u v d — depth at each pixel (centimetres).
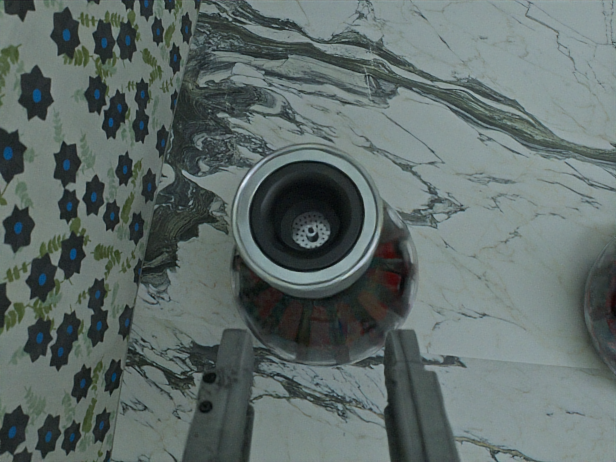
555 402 36.4
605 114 41.8
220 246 41.7
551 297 38.4
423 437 14.1
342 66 45.0
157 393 39.1
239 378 16.3
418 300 39.3
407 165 42.1
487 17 45.1
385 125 43.2
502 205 40.6
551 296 38.4
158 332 40.3
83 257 32.0
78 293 31.7
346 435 37.2
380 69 44.6
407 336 18.0
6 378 24.6
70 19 27.0
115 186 35.5
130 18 34.2
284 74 45.2
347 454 36.8
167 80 42.5
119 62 33.7
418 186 41.6
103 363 36.0
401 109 43.4
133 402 39.1
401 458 15.2
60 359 30.0
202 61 46.3
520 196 40.7
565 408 36.2
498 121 42.4
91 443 34.6
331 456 36.9
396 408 15.4
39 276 27.2
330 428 37.4
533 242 39.6
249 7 47.5
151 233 42.5
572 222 39.7
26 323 26.2
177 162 43.9
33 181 25.8
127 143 36.6
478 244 40.0
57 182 28.1
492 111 42.7
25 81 23.9
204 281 41.1
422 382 16.0
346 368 38.4
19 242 25.1
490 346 37.9
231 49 46.4
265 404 38.3
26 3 22.9
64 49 26.9
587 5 44.8
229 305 40.4
